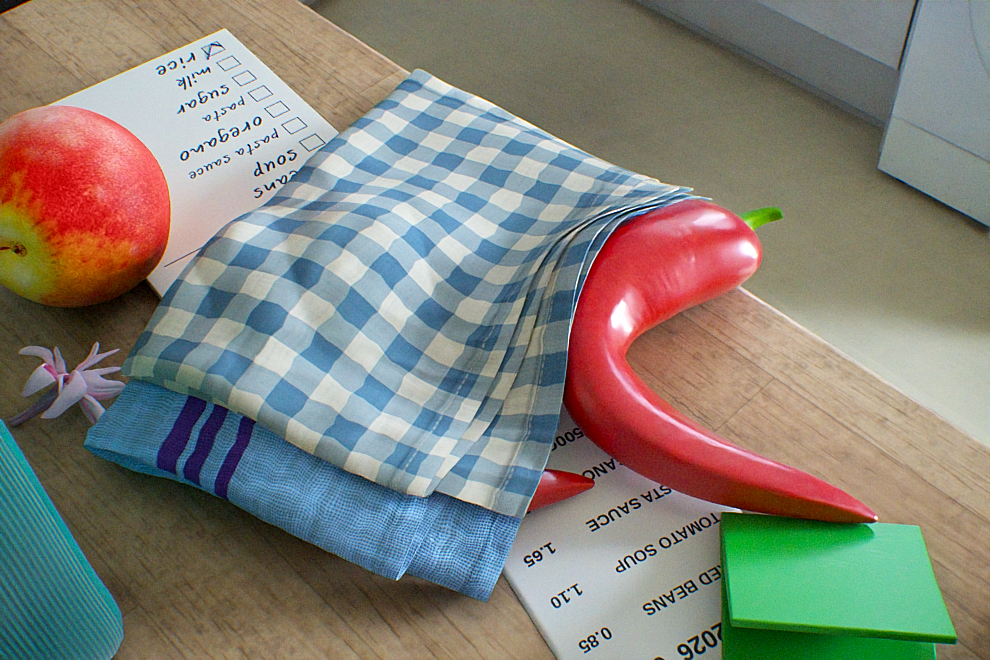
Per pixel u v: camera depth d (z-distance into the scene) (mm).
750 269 421
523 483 357
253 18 571
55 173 395
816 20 1818
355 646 350
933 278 1685
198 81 531
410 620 355
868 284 1681
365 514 351
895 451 390
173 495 388
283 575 367
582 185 470
